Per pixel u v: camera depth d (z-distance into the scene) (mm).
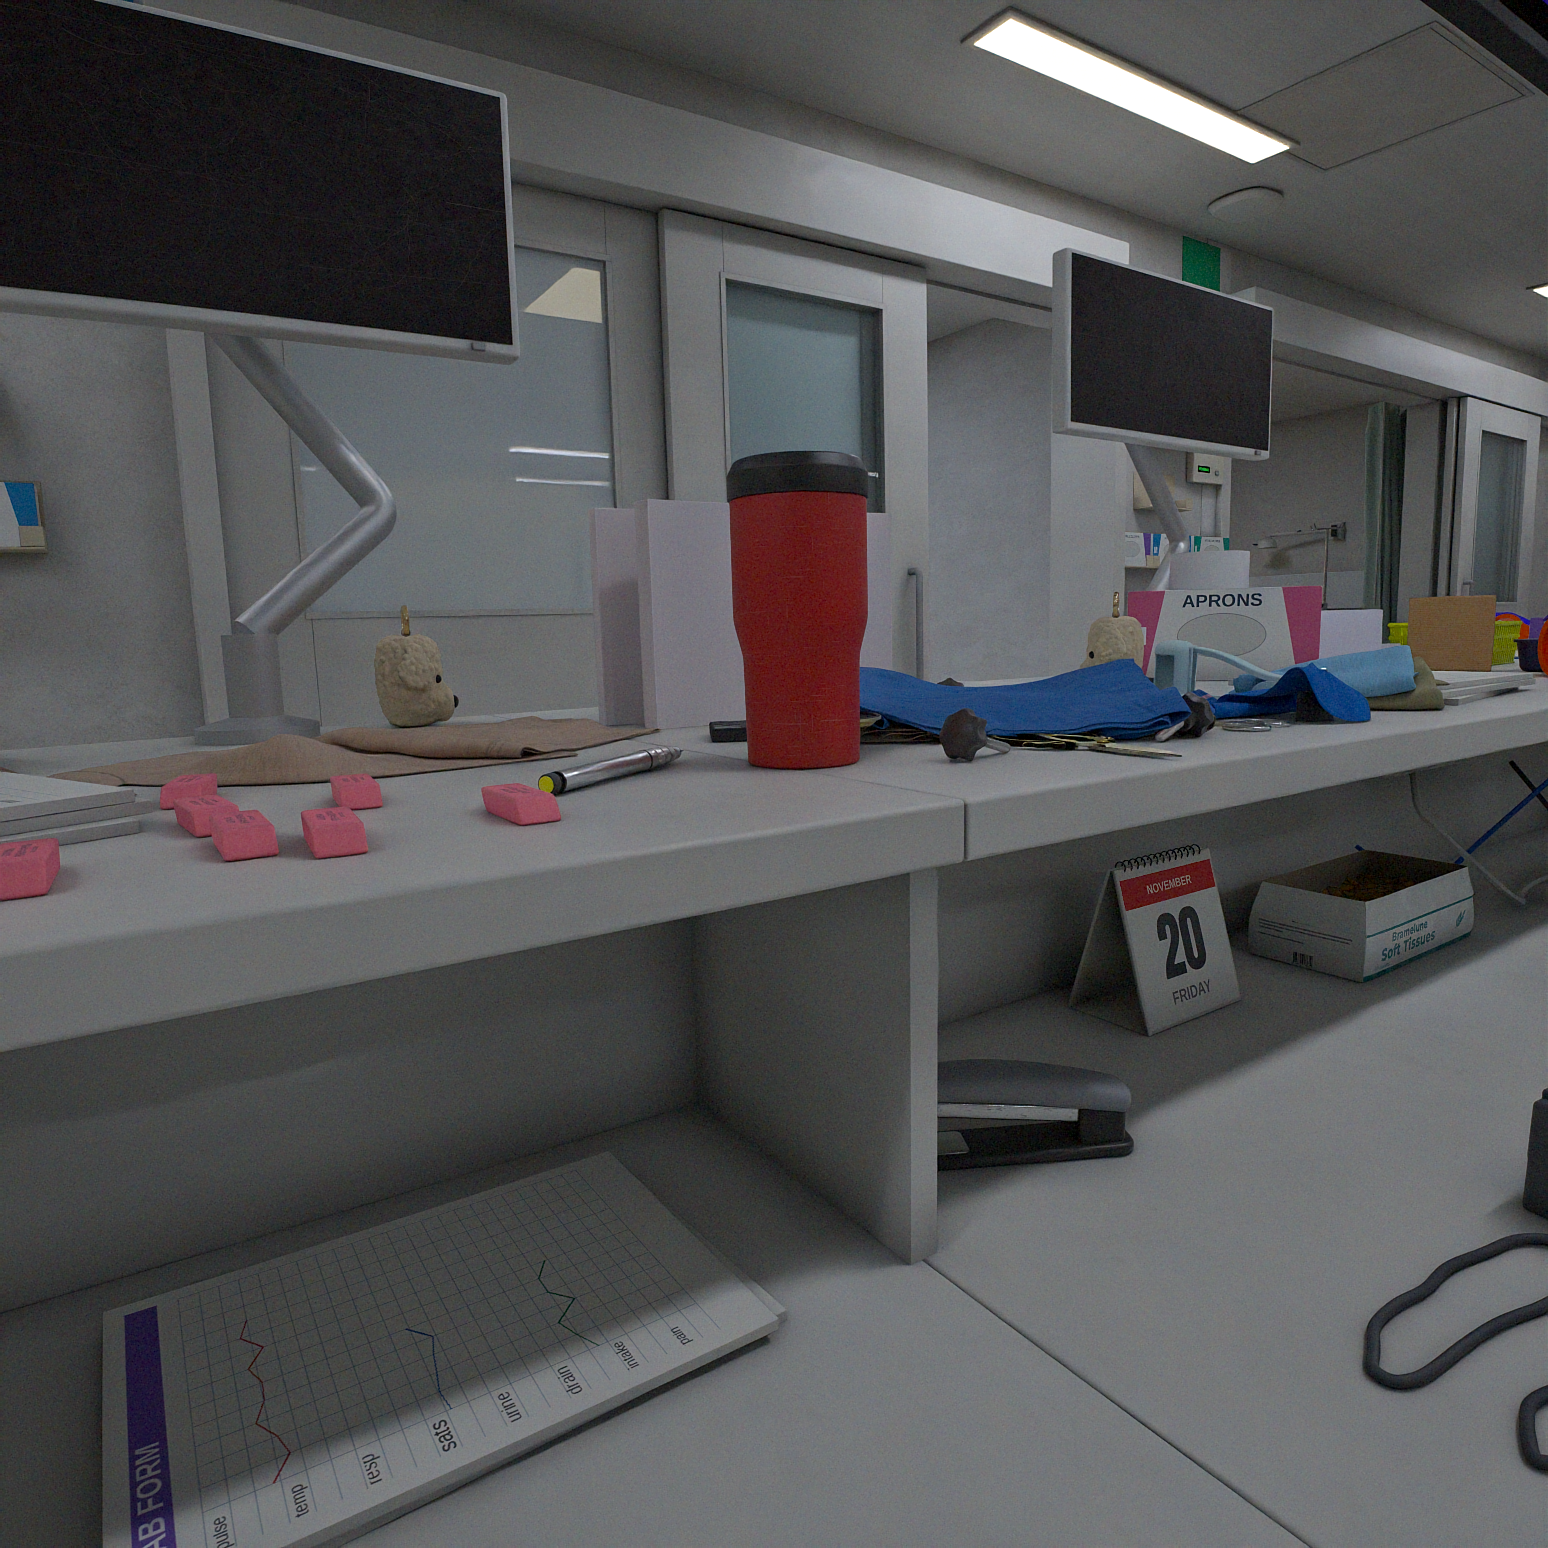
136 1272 518
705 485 2604
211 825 394
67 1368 445
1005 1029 812
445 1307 470
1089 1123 610
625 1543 354
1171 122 2825
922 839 442
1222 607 1278
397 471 2240
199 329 765
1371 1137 621
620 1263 501
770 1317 458
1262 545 7223
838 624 552
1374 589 5243
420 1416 401
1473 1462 373
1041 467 4567
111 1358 435
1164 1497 366
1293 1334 450
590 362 2458
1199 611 1288
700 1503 371
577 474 2474
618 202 2424
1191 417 1420
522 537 2416
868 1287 496
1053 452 3599
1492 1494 358
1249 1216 543
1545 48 1400
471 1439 389
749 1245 533
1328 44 2451
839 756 570
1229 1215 545
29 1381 436
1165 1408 410
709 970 667
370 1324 458
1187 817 986
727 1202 575
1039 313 3350
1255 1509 359
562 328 2409
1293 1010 830
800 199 2590
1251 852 1058
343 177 792
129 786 575
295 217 776
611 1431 407
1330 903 907
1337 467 6946
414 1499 367
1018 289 3139
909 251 2804
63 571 1938
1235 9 2307
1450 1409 400
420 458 2264
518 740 679
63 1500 372
